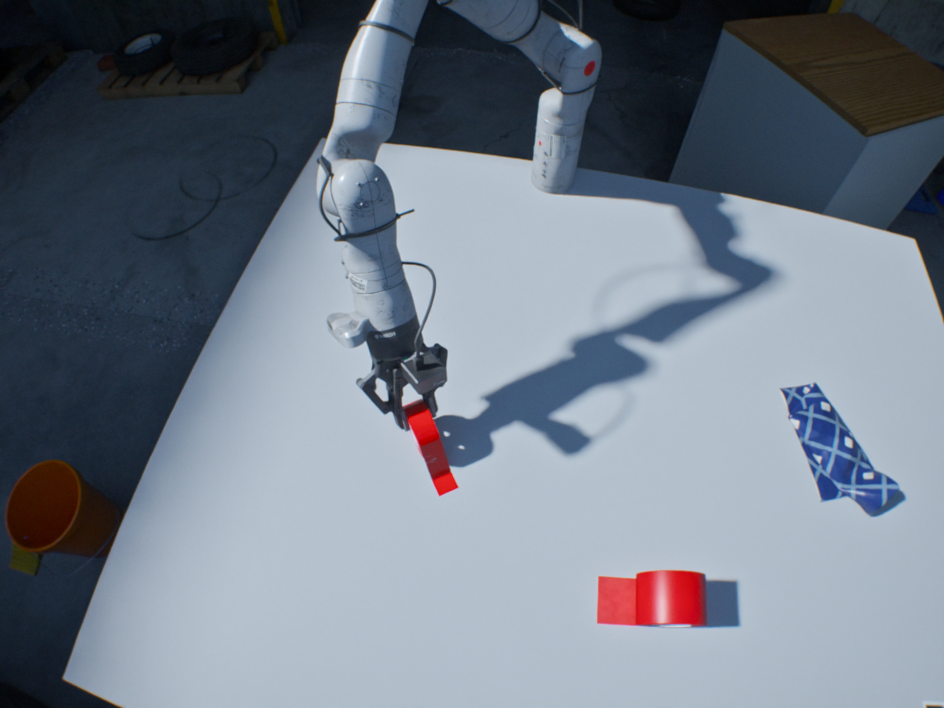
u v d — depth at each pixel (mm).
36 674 1182
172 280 1913
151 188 2204
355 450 781
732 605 658
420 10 525
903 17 2012
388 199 568
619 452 778
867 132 1184
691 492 744
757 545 699
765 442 782
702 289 939
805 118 1348
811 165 1399
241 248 1990
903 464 754
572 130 931
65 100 2704
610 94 2539
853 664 603
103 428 1589
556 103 879
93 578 1338
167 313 1827
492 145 2302
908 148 1339
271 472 762
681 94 2563
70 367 1712
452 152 1139
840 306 922
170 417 807
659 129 2387
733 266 969
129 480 1500
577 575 686
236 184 2192
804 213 1054
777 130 1461
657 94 2553
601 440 788
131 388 1668
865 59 1398
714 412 810
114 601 654
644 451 778
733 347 873
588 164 2236
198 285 1897
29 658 1203
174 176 2240
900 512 712
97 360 1727
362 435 794
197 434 792
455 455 777
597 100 2506
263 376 847
